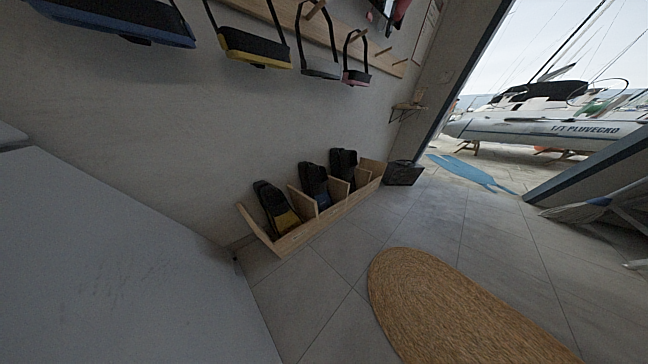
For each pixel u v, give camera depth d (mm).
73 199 206
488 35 809
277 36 379
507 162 1983
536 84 5842
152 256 255
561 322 470
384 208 1026
